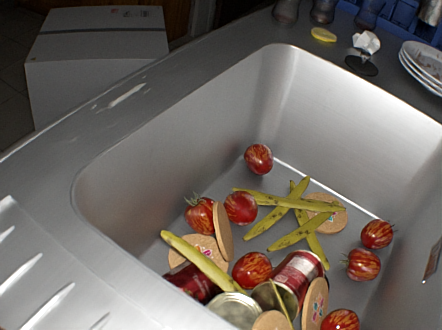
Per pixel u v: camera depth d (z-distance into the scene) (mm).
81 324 282
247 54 603
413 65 656
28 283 296
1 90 1860
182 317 296
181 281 512
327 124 706
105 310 295
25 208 340
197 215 620
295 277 524
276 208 712
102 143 415
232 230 680
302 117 729
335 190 777
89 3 2114
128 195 492
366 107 641
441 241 442
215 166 715
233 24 680
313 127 727
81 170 385
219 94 579
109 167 425
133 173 477
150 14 1533
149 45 1337
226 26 668
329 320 526
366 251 617
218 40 622
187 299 308
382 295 573
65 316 284
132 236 558
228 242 616
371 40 684
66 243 324
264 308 530
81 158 395
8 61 2064
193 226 630
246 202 646
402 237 674
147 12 1545
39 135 409
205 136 611
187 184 643
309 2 856
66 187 366
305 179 759
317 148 748
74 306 292
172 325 290
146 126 451
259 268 567
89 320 286
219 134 657
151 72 525
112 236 506
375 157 683
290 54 666
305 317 505
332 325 519
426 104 609
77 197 379
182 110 506
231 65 571
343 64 642
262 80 696
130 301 303
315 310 535
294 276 525
